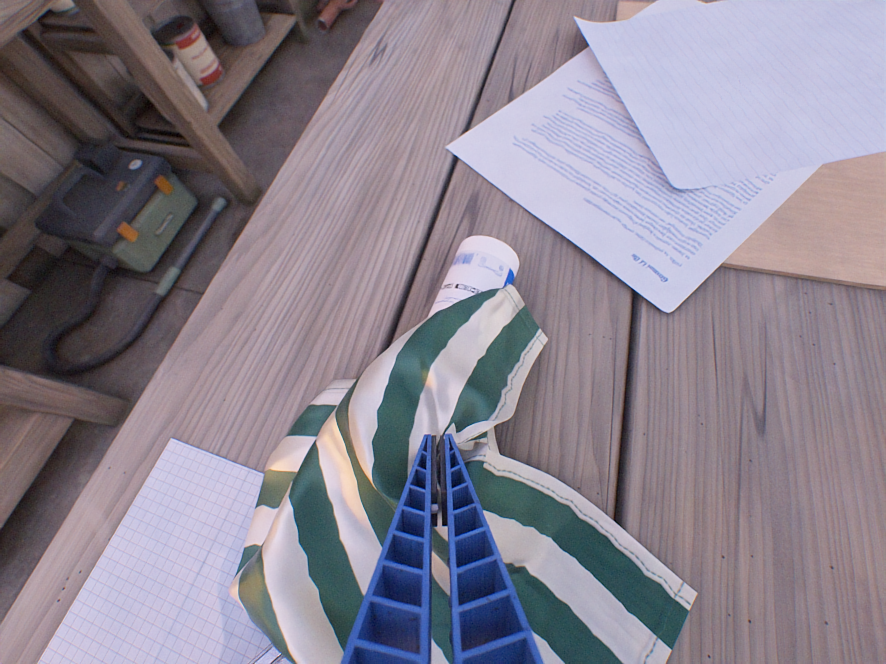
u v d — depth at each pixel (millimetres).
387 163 314
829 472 192
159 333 1239
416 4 418
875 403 204
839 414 204
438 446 165
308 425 210
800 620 168
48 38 1193
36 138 1286
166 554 200
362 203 297
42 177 1322
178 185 1354
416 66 369
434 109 339
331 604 169
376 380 179
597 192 277
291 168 321
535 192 286
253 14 1651
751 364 219
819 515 185
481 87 352
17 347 1261
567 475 202
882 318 224
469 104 338
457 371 179
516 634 84
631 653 167
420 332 190
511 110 328
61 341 1257
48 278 1380
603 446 206
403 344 187
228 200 1477
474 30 387
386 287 262
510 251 226
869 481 189
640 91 317
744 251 246
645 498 194
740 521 186
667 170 272
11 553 986
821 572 175
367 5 2022
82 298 1328
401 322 249
